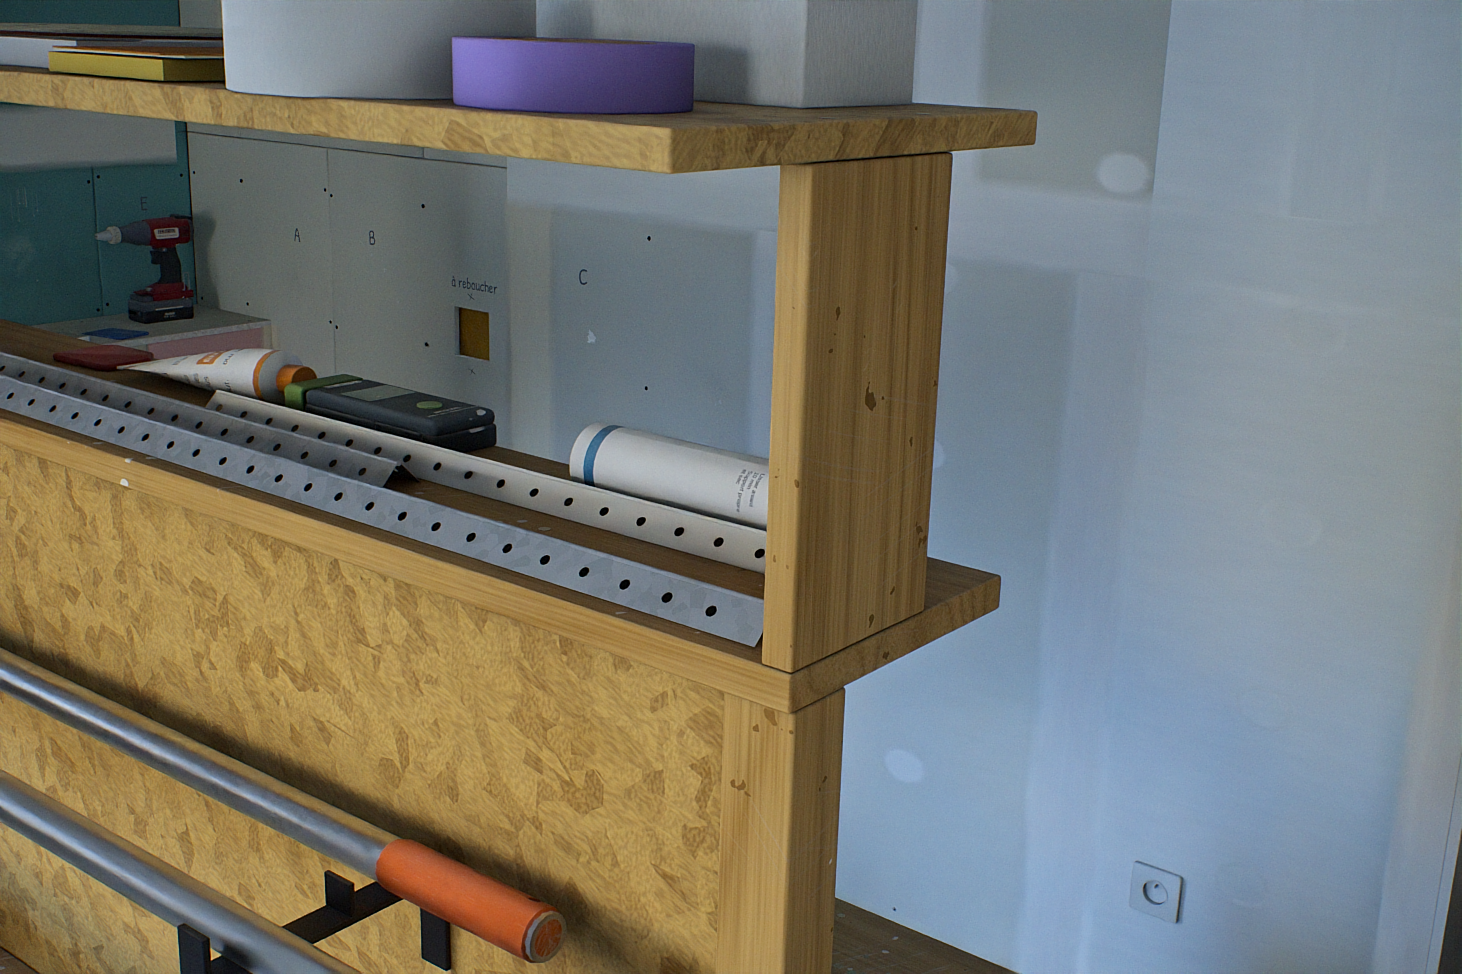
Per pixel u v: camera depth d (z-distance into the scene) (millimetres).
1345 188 2171
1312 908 2405
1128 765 2548
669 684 871
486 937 932
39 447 1194
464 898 941
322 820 1021
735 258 2828
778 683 798
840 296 762
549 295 3122
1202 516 2389
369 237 3413
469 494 1069
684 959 906
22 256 3486
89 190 3578
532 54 711
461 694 981
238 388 1278
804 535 777
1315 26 2153
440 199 3257
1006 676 2655
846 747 2892
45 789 1336
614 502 1013
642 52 721
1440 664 1819
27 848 1378
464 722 984
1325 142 2175
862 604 831
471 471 1121
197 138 3715
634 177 2932
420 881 961
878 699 2826
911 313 814
